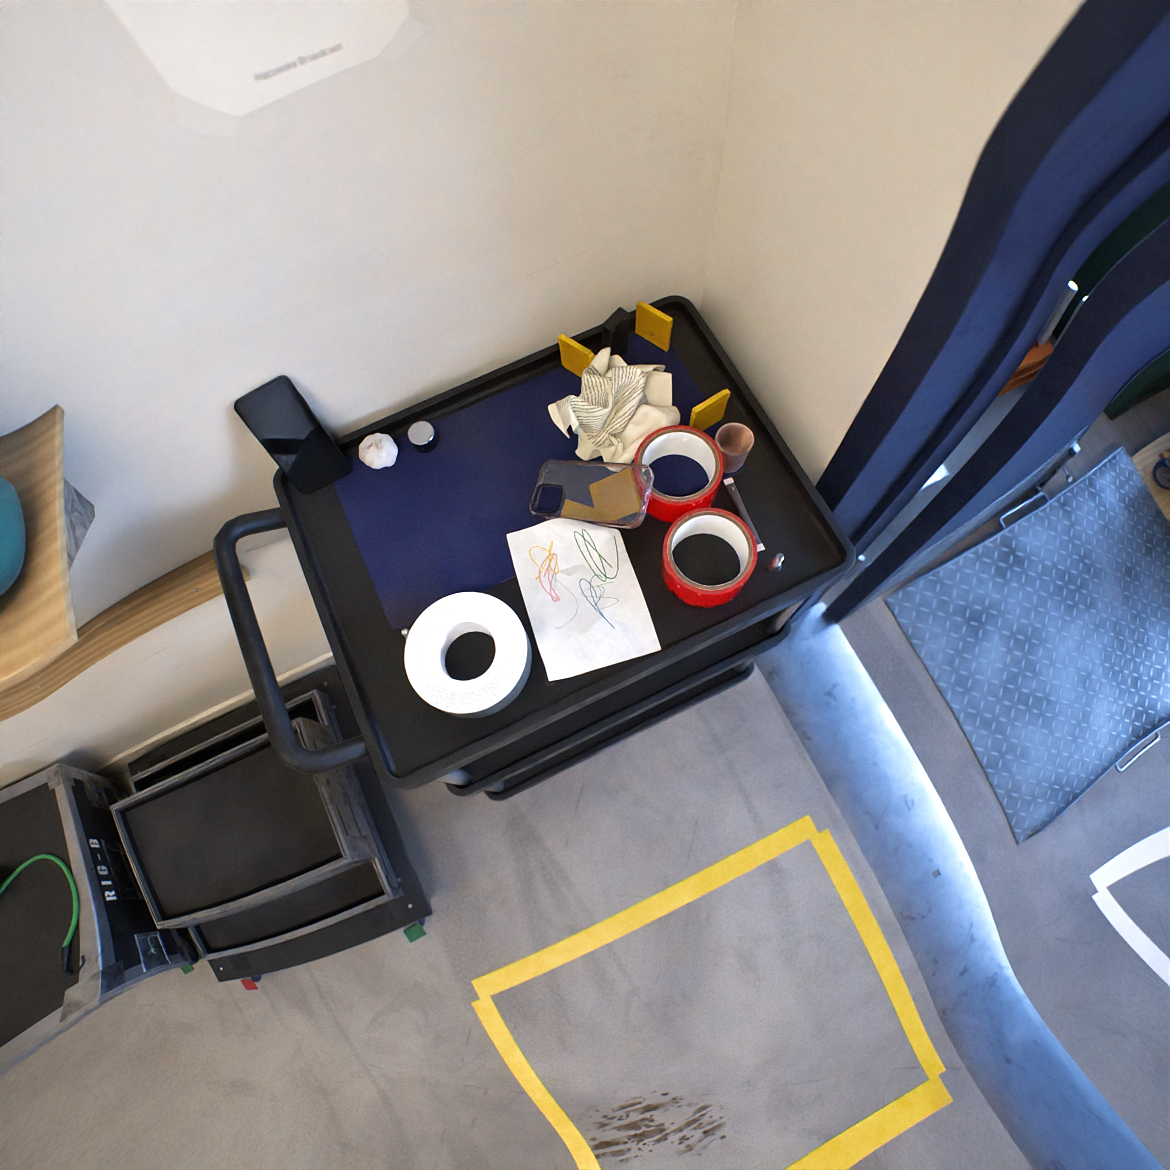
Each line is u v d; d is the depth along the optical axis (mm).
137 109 466
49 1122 1446
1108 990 1415
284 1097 1408
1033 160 404
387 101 575
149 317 654
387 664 889
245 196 593
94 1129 1431
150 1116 1423
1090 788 1572
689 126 774
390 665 888
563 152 741
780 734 1675
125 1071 1451
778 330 928
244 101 485
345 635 903
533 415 994
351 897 1436
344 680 862
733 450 954
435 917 1575
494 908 1578
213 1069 1434
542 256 874
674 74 683
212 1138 1399
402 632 865
